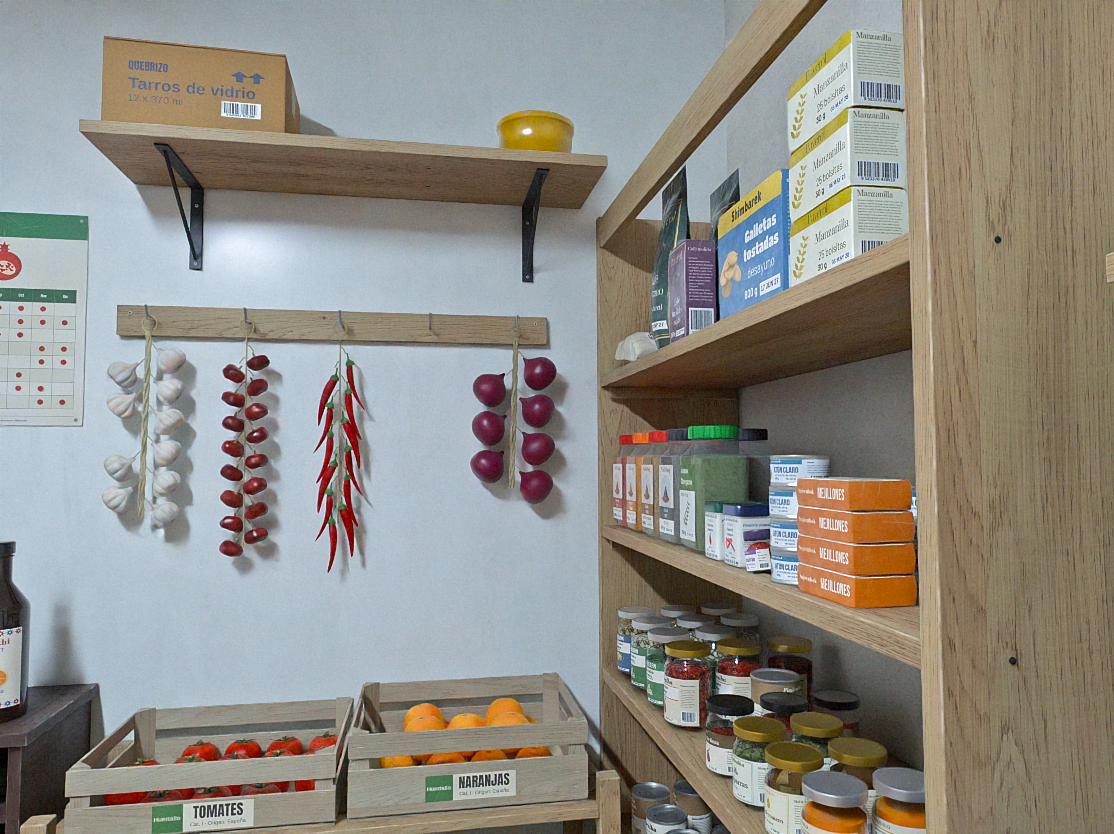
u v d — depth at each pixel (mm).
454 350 1656
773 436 1550
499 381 1599
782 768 875
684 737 1219
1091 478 599
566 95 1732
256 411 1511
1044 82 610
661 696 1334
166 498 1536
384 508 1612
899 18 1147
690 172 1777
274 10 1626
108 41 1330
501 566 1649
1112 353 608
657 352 1262
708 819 1456
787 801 869
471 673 1626
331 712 1531
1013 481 586
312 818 1238
